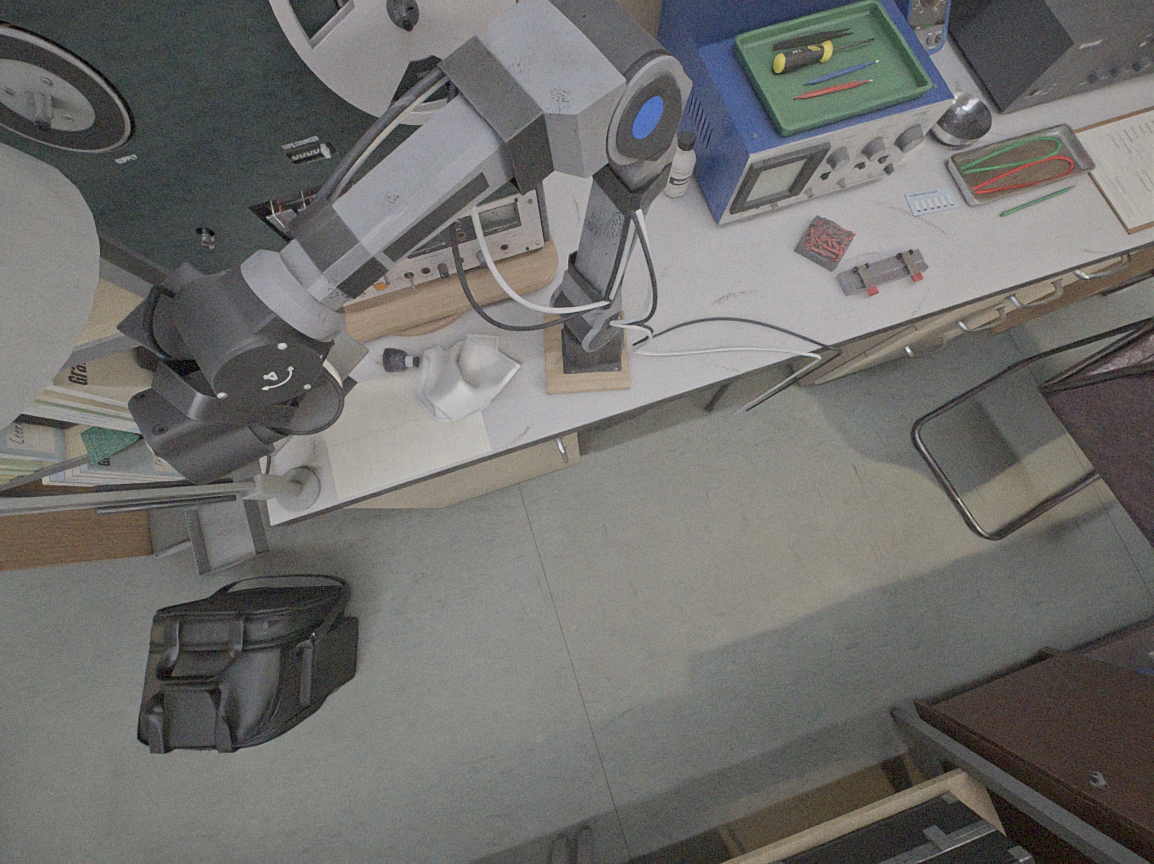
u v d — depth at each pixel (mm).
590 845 1135
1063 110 733
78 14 252
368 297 608
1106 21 612
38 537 1089
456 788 1235
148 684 978
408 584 1348
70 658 1308
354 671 1280
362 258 213
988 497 1389
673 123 251
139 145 332
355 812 1224
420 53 322
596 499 1396
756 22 585
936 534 1367
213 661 983
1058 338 1497
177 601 1341
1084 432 973
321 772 1244
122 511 416
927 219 691
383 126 212
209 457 255
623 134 231
